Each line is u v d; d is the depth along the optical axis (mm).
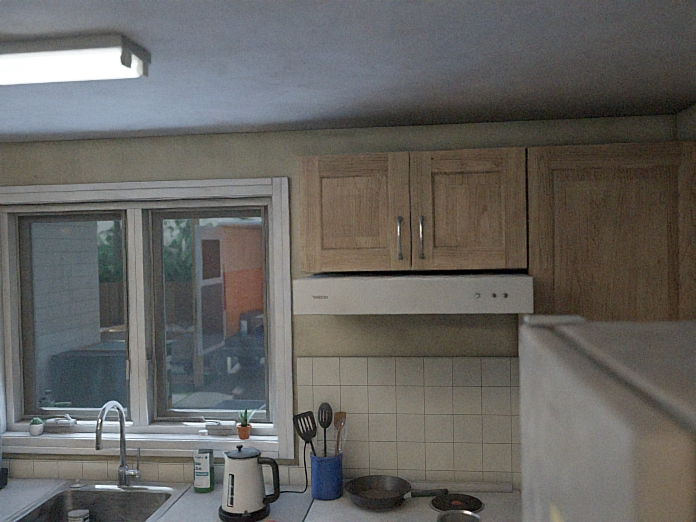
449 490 2571
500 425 2570
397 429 2621
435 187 2278
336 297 2191
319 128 2622
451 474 2598
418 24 1397
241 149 2694
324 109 2255
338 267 2320
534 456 1097
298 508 2438
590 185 2206
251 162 2690
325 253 2324
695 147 2161
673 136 2482
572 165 2211
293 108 2228
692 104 2299
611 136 2510
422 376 2603
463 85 1950
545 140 2541
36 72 1549
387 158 2289
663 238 2181
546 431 970
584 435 716
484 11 1326
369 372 2630
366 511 2392
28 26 1360
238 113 2293
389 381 2620
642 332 1099
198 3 1251
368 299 2178
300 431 2497
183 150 2725
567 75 1857
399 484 2543
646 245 2189
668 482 542
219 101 2098
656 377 743
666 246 2181
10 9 1262
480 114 2401
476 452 2584
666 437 545
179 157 2728
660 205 2180
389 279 2168
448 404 2593
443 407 2596
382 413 2627
